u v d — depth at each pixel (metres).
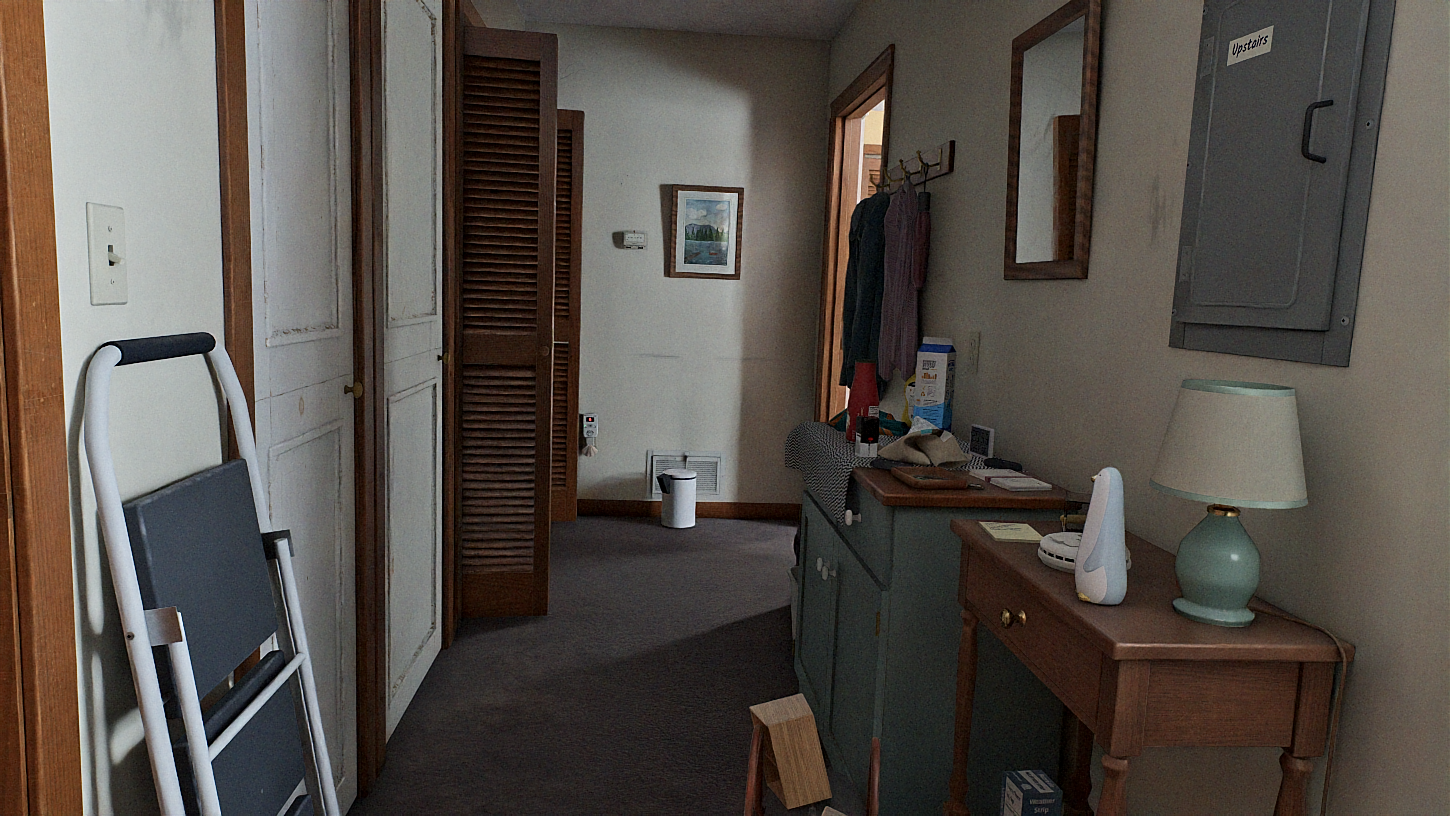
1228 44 1.425
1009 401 2.269
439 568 2.962
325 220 1.829
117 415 1.118
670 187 4.705
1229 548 1.168
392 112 2.282
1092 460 1.844
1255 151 1.353
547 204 3.152
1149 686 1.136
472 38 3.041
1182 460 1.162
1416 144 1.093
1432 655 1.051
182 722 1.301
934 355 2.471
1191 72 1.548
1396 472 1.107
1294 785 1.174
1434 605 1.050
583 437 4.829
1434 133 1.069
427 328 2.704
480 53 3.051
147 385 1.183
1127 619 1.185
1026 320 2.182
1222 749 1.416
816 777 1.531
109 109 1.085
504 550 3.289
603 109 4.630
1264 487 1.113
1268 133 1.327
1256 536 1.351
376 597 2.194
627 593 3.667
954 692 1.850
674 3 4.176
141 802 1.201
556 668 2.927
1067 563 1.374
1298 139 1.265
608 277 4.737
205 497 1.223
